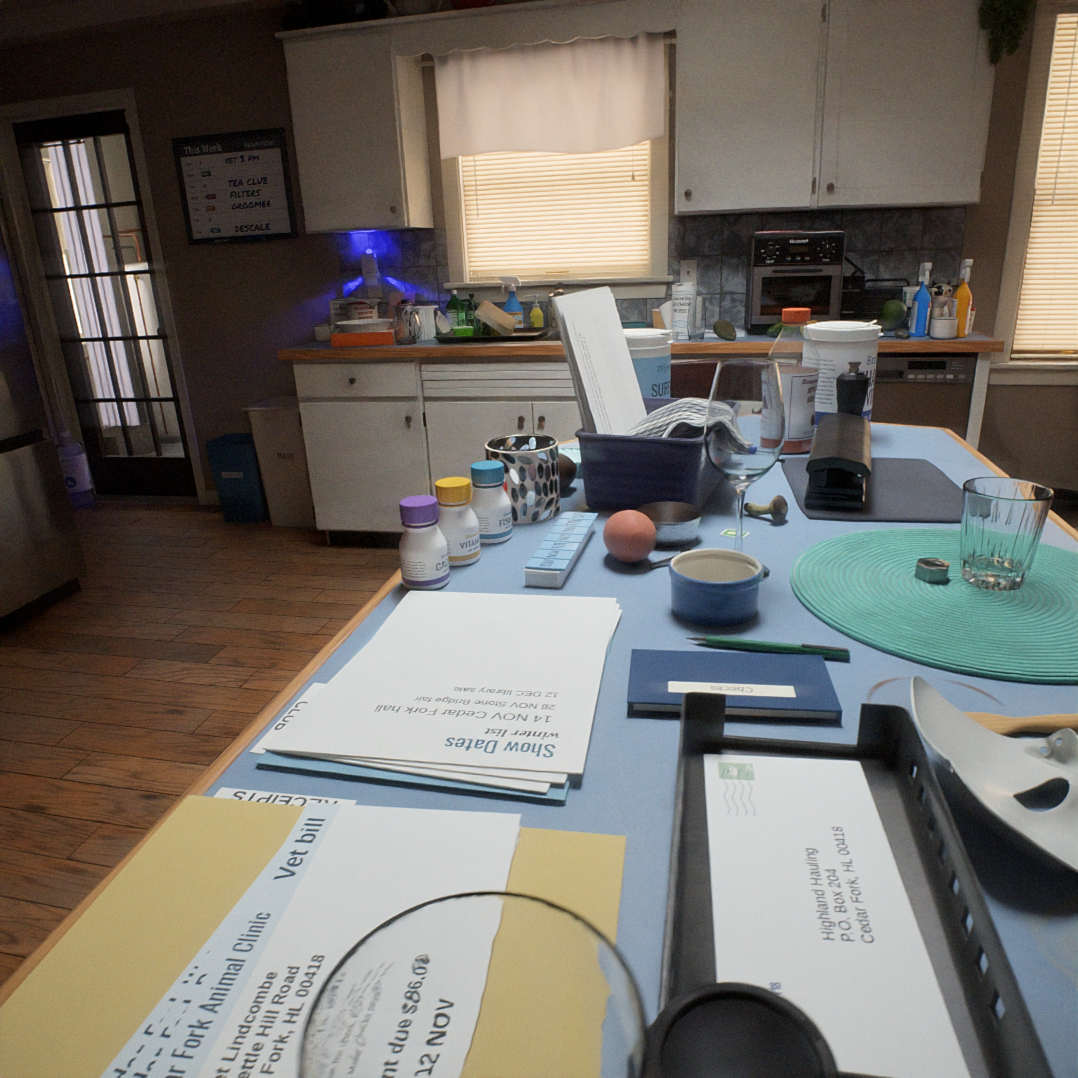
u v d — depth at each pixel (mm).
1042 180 3019
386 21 2982
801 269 2861
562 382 3058
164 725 2258
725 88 2845
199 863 458
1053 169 2998
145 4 3336
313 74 3120
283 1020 354
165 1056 337
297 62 3116
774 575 837
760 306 2965
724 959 381
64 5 3406
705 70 2837
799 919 402
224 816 497
